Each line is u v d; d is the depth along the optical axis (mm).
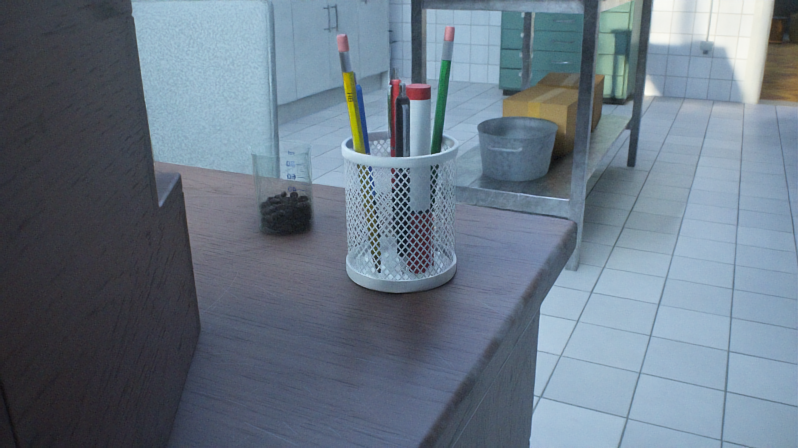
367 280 495
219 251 564
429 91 467
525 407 628
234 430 350
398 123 452
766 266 2303
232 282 510
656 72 5031
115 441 261
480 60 5574
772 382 1676
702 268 2295
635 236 2563
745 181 3166
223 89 1540
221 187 720
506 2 2100
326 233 598
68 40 232
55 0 222
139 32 1534
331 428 351
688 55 4901
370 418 359
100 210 259
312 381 390
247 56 1506
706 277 2231
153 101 1575
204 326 450
